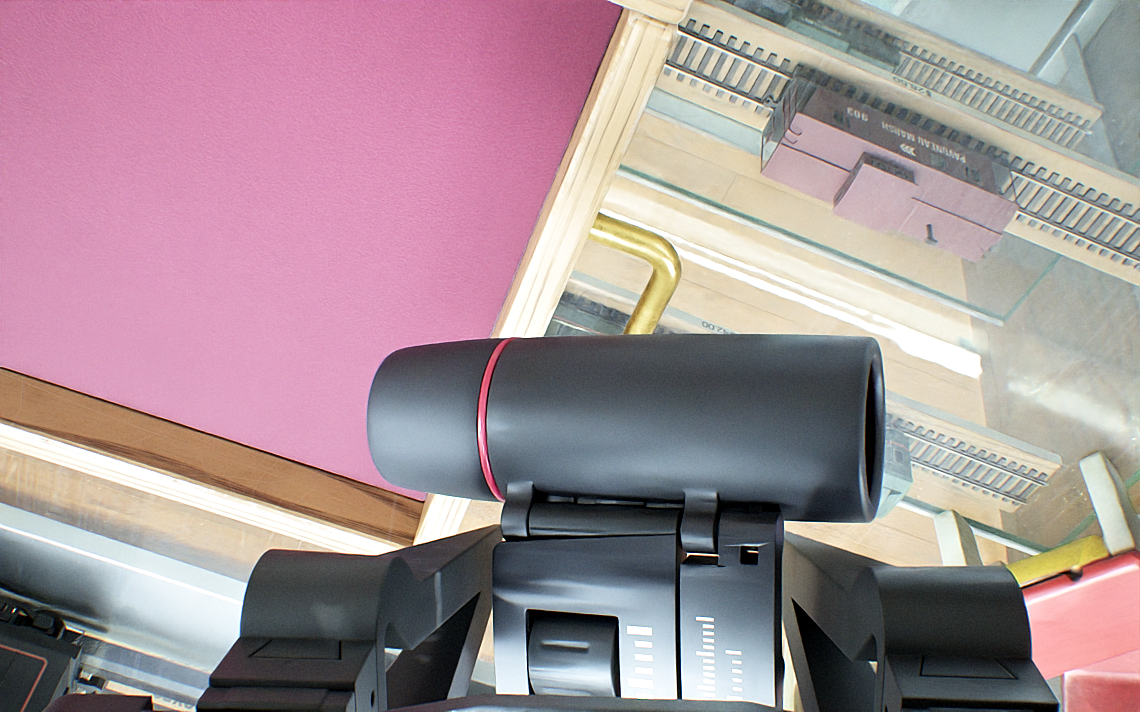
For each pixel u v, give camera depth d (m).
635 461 0.223
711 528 0.219
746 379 0.217
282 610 0.175
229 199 0.368
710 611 0.219
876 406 0.235
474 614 0.228
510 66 0.327
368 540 0.433
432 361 0.243
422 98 0.337
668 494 0.225
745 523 0.217
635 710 0.131
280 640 0.173
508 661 0.233
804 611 0.226
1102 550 0.385
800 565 0.221
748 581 0.216
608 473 0.226
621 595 0.224
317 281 0.386
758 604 0.216
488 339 0.246
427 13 0.320
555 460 0.229
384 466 0.246
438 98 0.336
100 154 0.363
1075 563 0.388
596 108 0.306
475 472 0.237
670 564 0.221
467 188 0.355
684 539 0.220
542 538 0.231
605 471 0.226
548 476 0.231
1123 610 0.387
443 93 0.335
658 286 0.351
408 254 0.374
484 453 0.233
